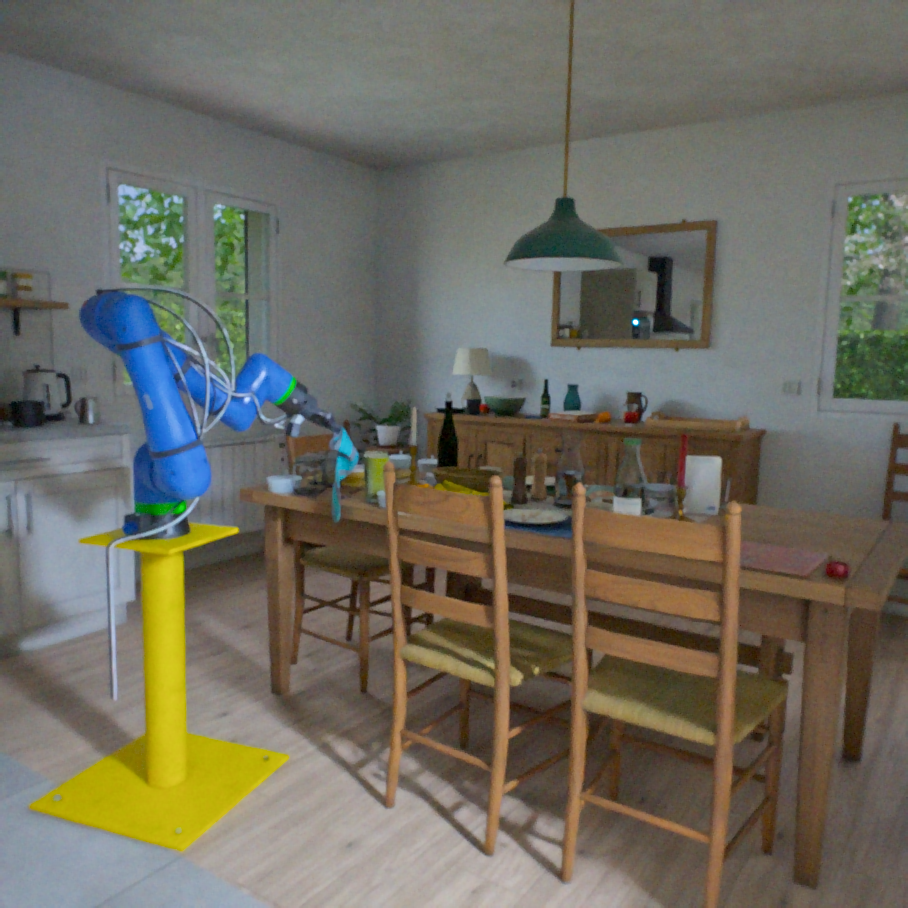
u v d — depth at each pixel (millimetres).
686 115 4152
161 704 2186
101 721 2637
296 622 3109
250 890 1824
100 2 2947
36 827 2047
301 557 3054
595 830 2084
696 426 4022
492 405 4721
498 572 1875
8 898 1781
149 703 2191
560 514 2337
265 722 2655
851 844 2047
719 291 4300
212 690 2897
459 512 1899
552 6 2901
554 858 1964
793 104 3940
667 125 4335
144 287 2024
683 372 4450
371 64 3518
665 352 4497
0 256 3518
